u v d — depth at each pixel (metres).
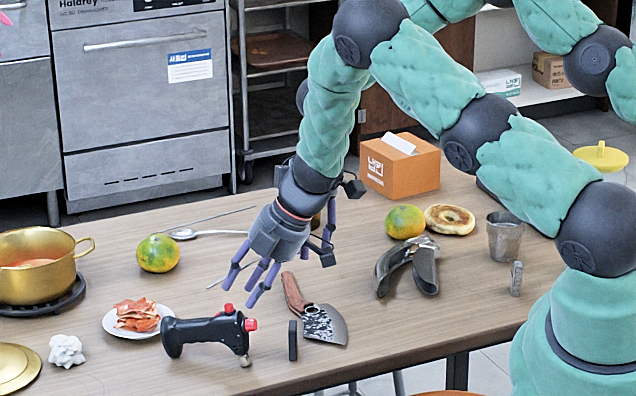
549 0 1.761
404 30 1.494
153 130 4.253
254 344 2.026
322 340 2.035
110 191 4.275
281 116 4.677
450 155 1.498
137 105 4.194
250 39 4.732
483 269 2.266
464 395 2.397
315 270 2.271
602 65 1.731
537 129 1.475
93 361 1.984
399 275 2.248
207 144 4.365
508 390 3.279
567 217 1.437
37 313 2.105
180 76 4.220
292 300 2.132
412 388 3.295
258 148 4.541
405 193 2.575
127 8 4.052
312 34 5.038
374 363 1.976
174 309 2.141
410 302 2.152
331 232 1.968
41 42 3.964
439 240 2.382
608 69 1.731
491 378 3.335
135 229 2.448
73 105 4.097
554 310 1.527
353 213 2.505
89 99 4.113
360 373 1.971
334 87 1.608
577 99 5.273
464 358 2.943
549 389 1.584
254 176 4.681
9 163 4.065
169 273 2.268
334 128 1.696
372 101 4.757
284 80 5.116
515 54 5.535
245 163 4.550
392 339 2.035
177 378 1.933
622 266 1.428
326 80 1.598
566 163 1.445
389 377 3.347
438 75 1.482
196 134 4.335
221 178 4.526
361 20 1.490
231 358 1.986
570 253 1.441
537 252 2.328
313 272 2.264
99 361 1.983
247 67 4.448
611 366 1.519
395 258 2.301
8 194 4.104
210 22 4.194
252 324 1.923
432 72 1.484
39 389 1.908
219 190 4.561
